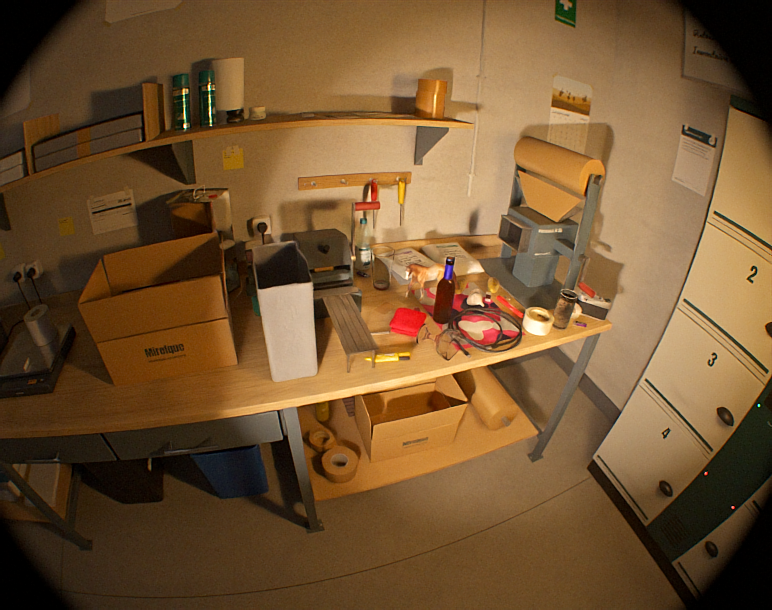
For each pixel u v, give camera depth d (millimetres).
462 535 1467
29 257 1092
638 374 1780
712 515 903
